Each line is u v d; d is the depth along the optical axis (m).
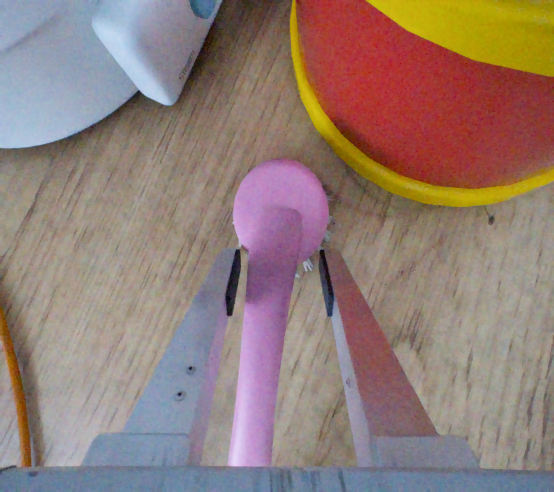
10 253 0.187
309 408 0.155
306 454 0.152
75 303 0.177
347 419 0.152
